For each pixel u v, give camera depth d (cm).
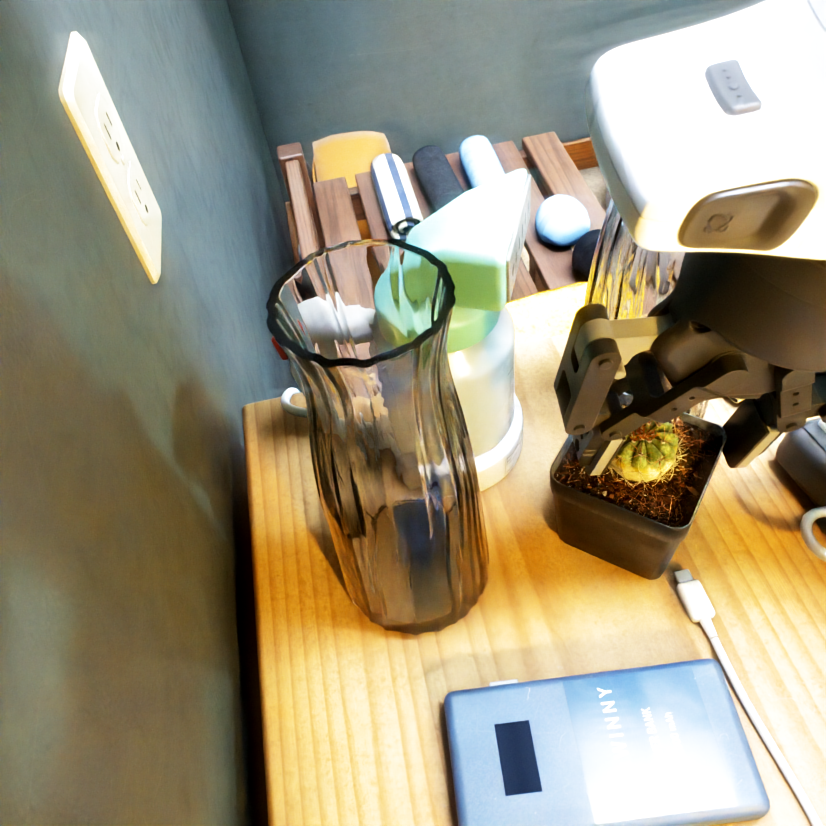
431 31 161.0
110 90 43.0
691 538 41.2
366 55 162.1
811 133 18.5
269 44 156.6
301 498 45.7
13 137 27.6
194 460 42.4
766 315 24.0
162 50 63.0
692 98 19.9
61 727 21.4
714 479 43.4
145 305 39.9
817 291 22.4
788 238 19.8
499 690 35.4
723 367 28.2
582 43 169.5
